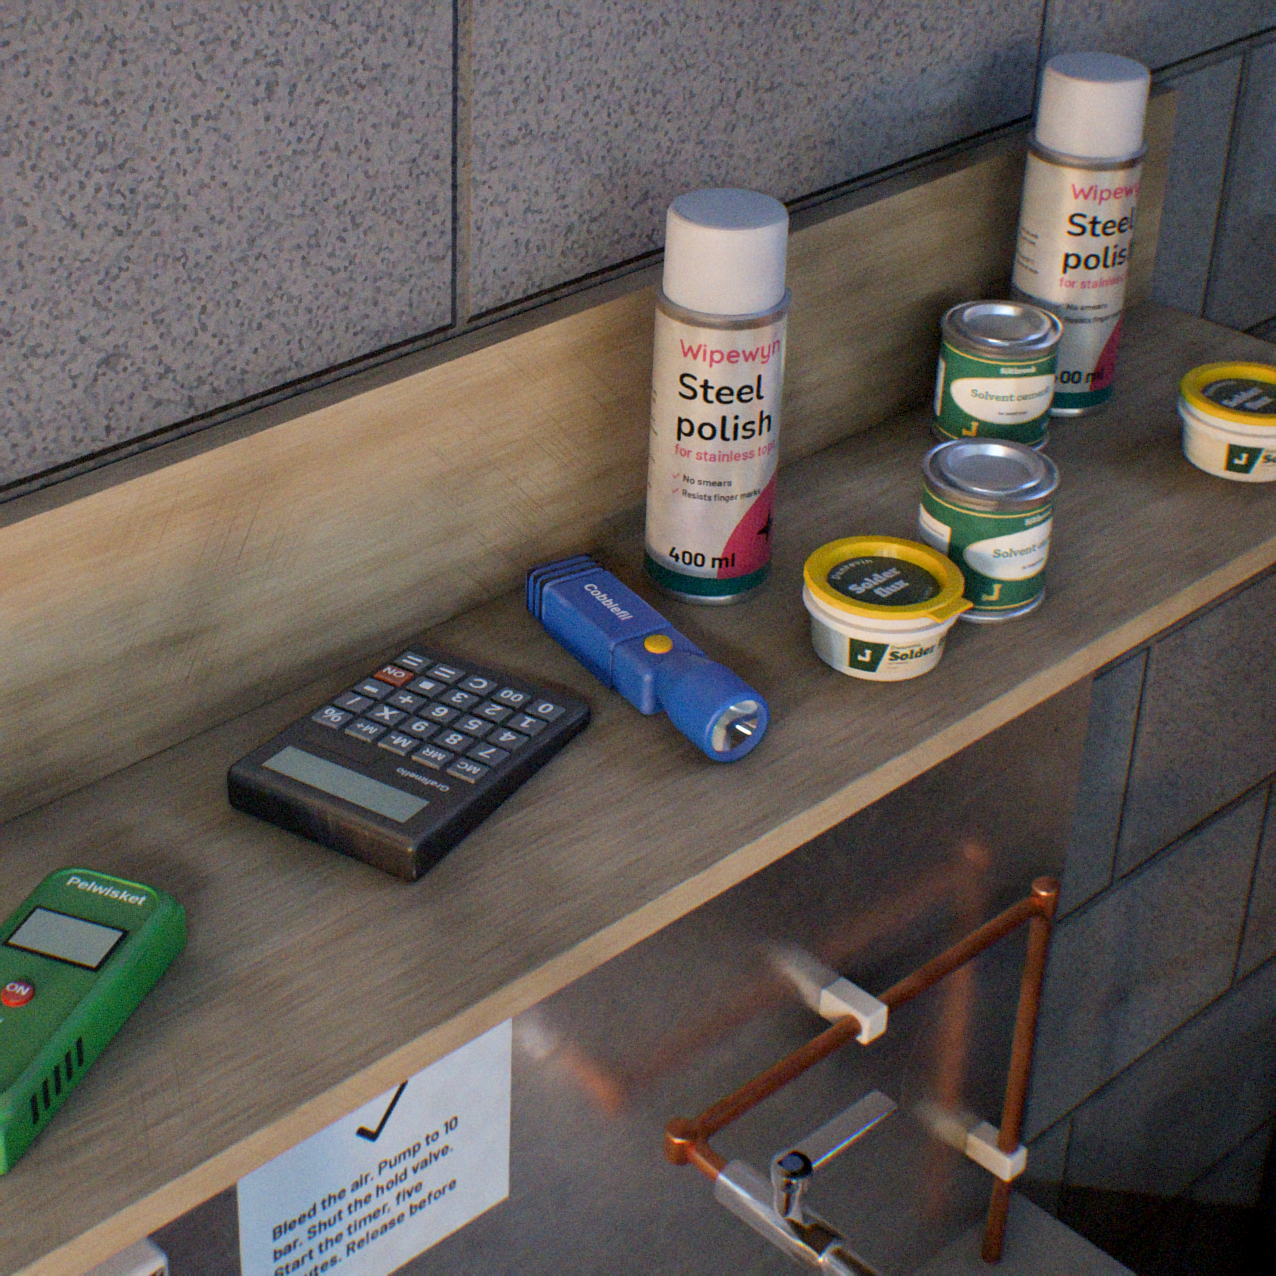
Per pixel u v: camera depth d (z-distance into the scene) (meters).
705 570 1.173
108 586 1.018
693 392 1.133
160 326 1.016
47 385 0.987
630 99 1.161
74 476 1.013
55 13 0.926
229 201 1.017
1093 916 1.829
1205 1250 2.247
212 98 0.992
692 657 1.080
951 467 1.169
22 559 0.982
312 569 1.097
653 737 1.081
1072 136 1.295
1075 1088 1.920
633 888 0.984
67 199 0.961
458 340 1.130
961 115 1.348
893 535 1.245
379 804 1.000
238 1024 0.911
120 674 1.041
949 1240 1.807
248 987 0.929
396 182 1.077
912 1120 1.695
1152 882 1.879
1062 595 1.190
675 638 1.107
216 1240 1.221
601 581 1.153
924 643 1.111
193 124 0.990
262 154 1.020
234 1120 0.865
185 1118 0.866
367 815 0.993
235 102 1.000
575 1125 1.406
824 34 1.242
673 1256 1.537
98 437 1.015
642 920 0.976
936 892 1.600
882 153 1.311
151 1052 0.897
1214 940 2.002
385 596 1.136
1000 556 1.149
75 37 0.936
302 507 1.079
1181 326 1.476
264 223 1.034
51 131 0.944
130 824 1.024
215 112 0.995
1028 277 1.343
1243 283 1.635
